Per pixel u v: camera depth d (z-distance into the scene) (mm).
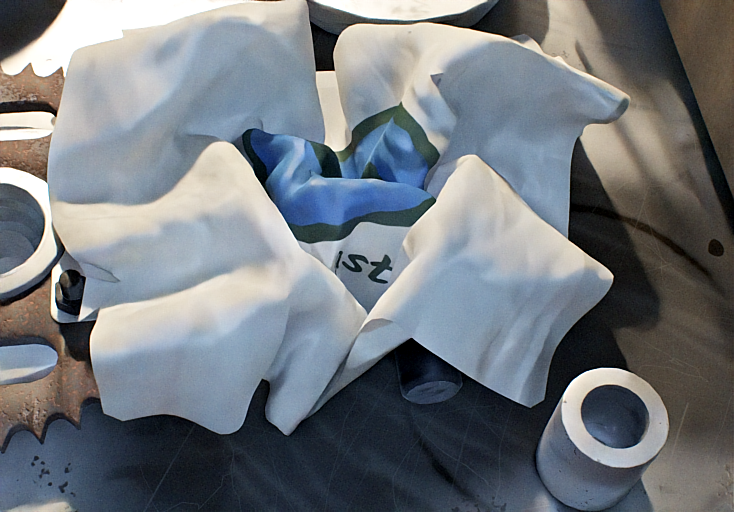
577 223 481
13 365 395
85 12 527
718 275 472
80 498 402
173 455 413
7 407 379
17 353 398
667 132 512
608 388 393
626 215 485
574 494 402
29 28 519
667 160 503
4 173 425
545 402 435
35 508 399
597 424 419
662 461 425
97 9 528
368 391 432
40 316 398
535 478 418
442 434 425
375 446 420
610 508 413
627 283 466
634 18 549
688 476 422
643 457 376
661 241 479
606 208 486
